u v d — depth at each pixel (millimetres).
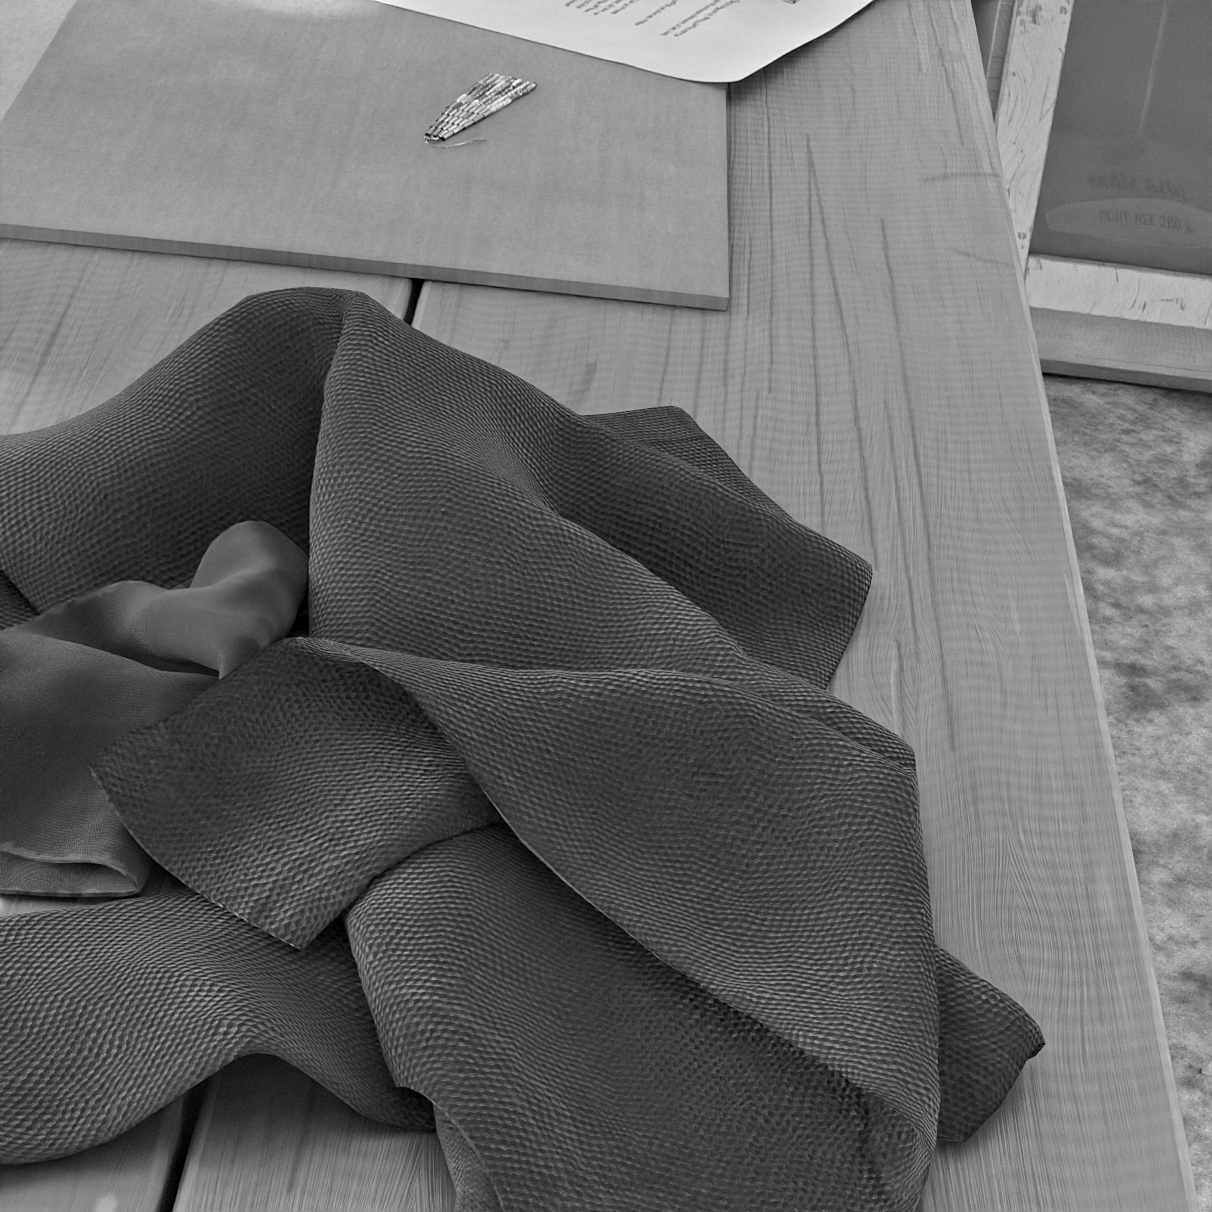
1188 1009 1760
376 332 575
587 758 499
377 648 520
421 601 530
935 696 579
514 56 853
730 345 708
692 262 739
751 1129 448
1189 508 2364
